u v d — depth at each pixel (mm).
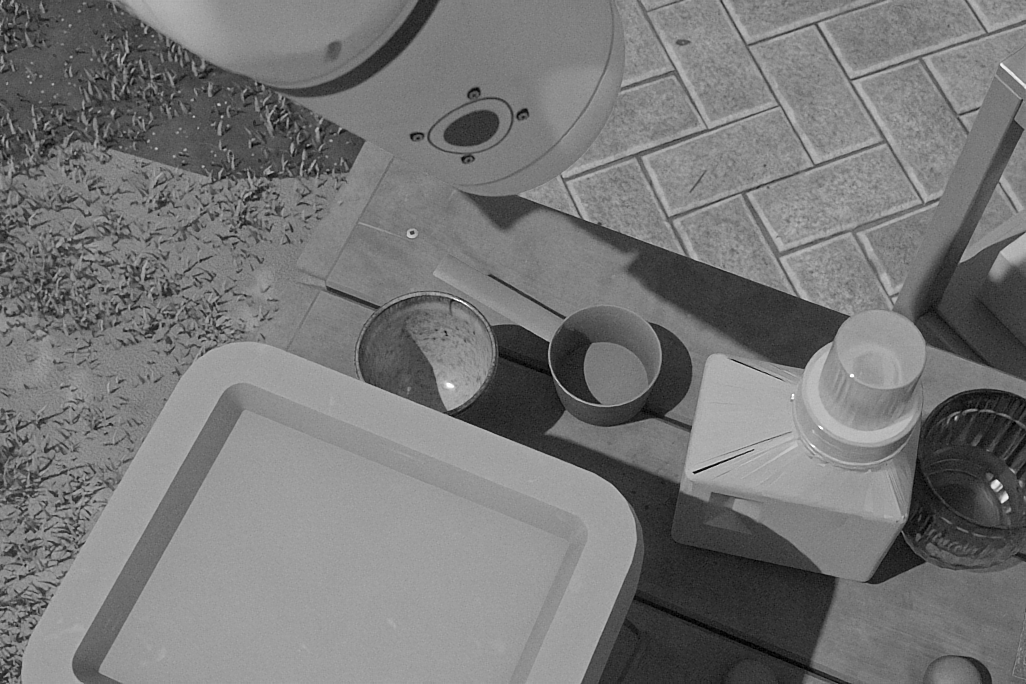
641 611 909
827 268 1850
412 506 679
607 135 1939
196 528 676
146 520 665
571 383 971
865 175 1907
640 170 1919
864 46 1993
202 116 1973
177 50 2018
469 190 593
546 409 967
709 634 902
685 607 909
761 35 2006
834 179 1905
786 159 1919
